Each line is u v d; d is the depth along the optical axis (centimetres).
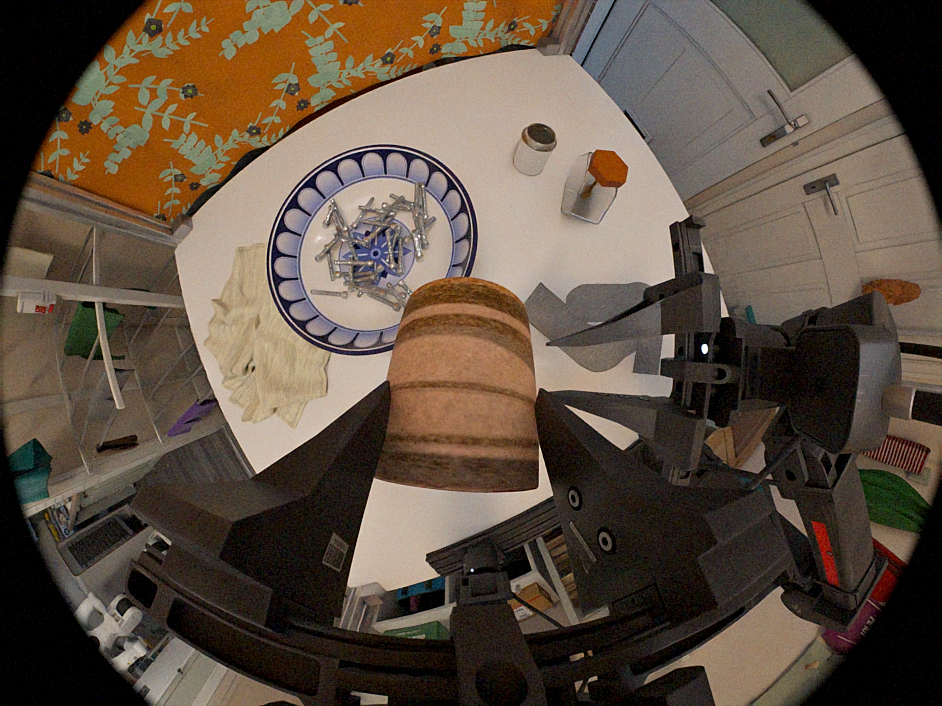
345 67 29.0
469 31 30.4
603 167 28.2
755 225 73.4
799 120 23.7
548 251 40.7
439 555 40.1
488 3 24.0
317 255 34.9
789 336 9.5
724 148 56.8
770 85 24.8
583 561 6.3
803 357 6.3
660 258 42.4
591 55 76.9
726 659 25.8
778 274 72.0
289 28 16.1
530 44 37.4
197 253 35.3
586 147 40.2
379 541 41.2
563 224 40.7
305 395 36.8
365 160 31.5
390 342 32.1
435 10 24.0
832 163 25.1
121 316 39.3
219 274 36.2
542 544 102.9
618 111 40.3
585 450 6.9
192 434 87.8
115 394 26.3
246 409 35.2
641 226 41.8
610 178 28.4
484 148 39.0
